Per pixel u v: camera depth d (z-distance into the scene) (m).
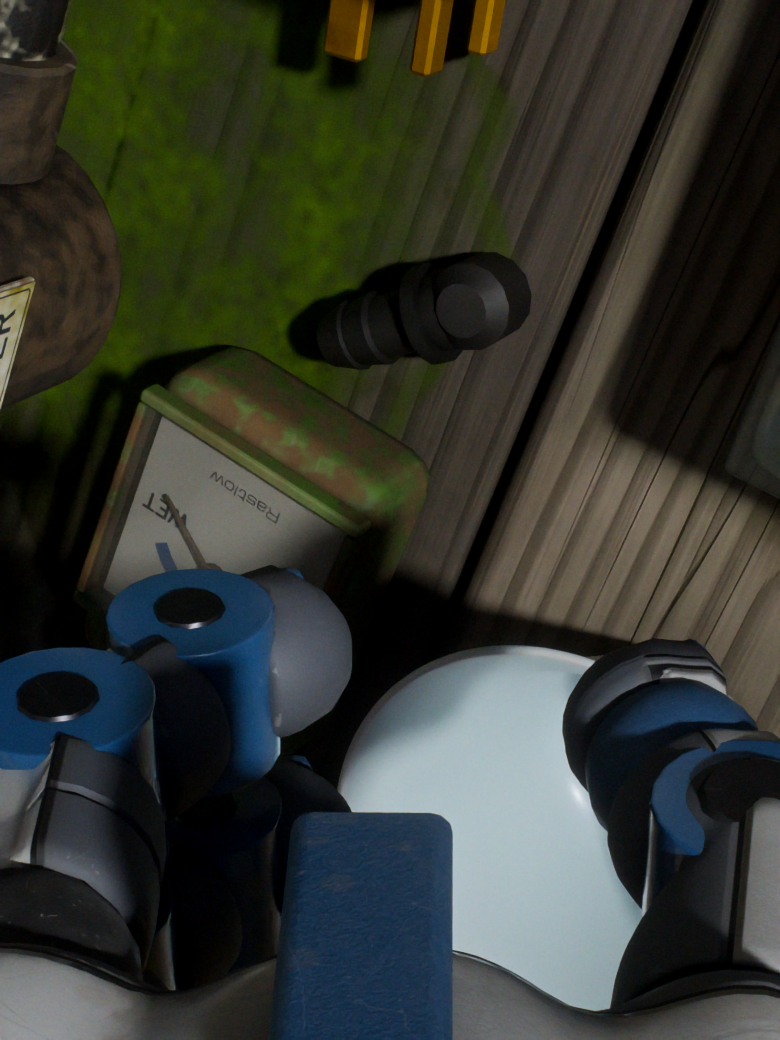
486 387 0.412
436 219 0.405
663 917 0.227
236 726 0.255
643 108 0.380
